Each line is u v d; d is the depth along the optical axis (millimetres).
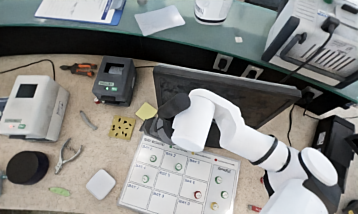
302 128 853
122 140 781
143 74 913
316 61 524
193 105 355
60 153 728
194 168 746
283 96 504
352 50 447
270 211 270
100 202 685
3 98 742
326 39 452
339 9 473
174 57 885
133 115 828
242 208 707
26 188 686
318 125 849
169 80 526
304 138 834
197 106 352
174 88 563
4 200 663
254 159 371
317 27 449
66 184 701
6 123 613
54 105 734
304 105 872
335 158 701
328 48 470
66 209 669
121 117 812
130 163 747
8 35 789
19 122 617
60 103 774
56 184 699
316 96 779
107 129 795
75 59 924
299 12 465
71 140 767
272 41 541
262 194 731
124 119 809
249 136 359
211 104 364
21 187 686
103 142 773
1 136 754
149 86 889
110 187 695
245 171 762
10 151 734
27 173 656
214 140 790
